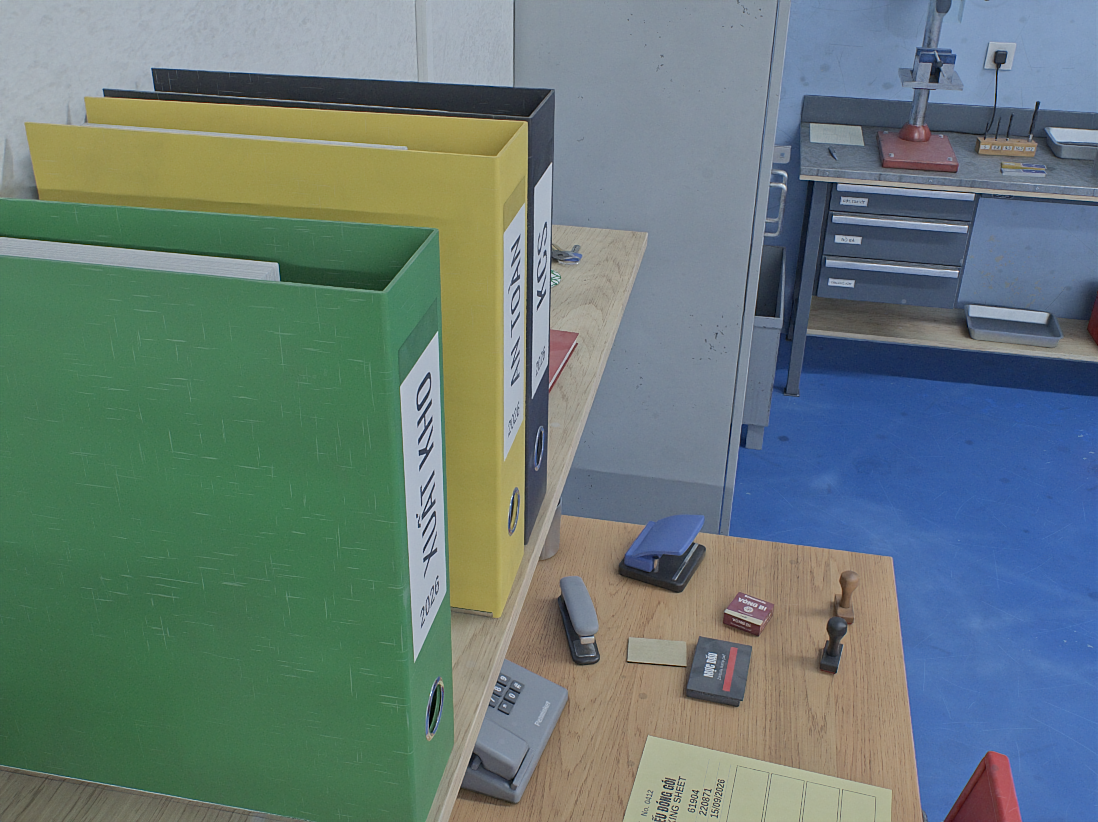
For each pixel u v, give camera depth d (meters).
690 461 2.230
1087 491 3.325
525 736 1.384
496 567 0.746
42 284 0.478
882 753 1.402
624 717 1.450
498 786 1.317
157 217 0.531
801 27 3.732
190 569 0.539
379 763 0.577
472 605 0.765
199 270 0.497
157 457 0.510
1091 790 2.328
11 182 0.671
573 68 1.911
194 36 0.863
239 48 0.937
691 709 1.464
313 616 0.537
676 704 1.472
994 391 3.871
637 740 1.415
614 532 1.808
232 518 0.518
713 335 2.092
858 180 3.388
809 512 3.206
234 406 0.488
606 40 1.878
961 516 3.200
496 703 1.409
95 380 0.496
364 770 0.582
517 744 1.330
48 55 0.692
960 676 2.622
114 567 0.548
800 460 3.454
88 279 0.472
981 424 3.667
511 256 0.671
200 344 0.476
